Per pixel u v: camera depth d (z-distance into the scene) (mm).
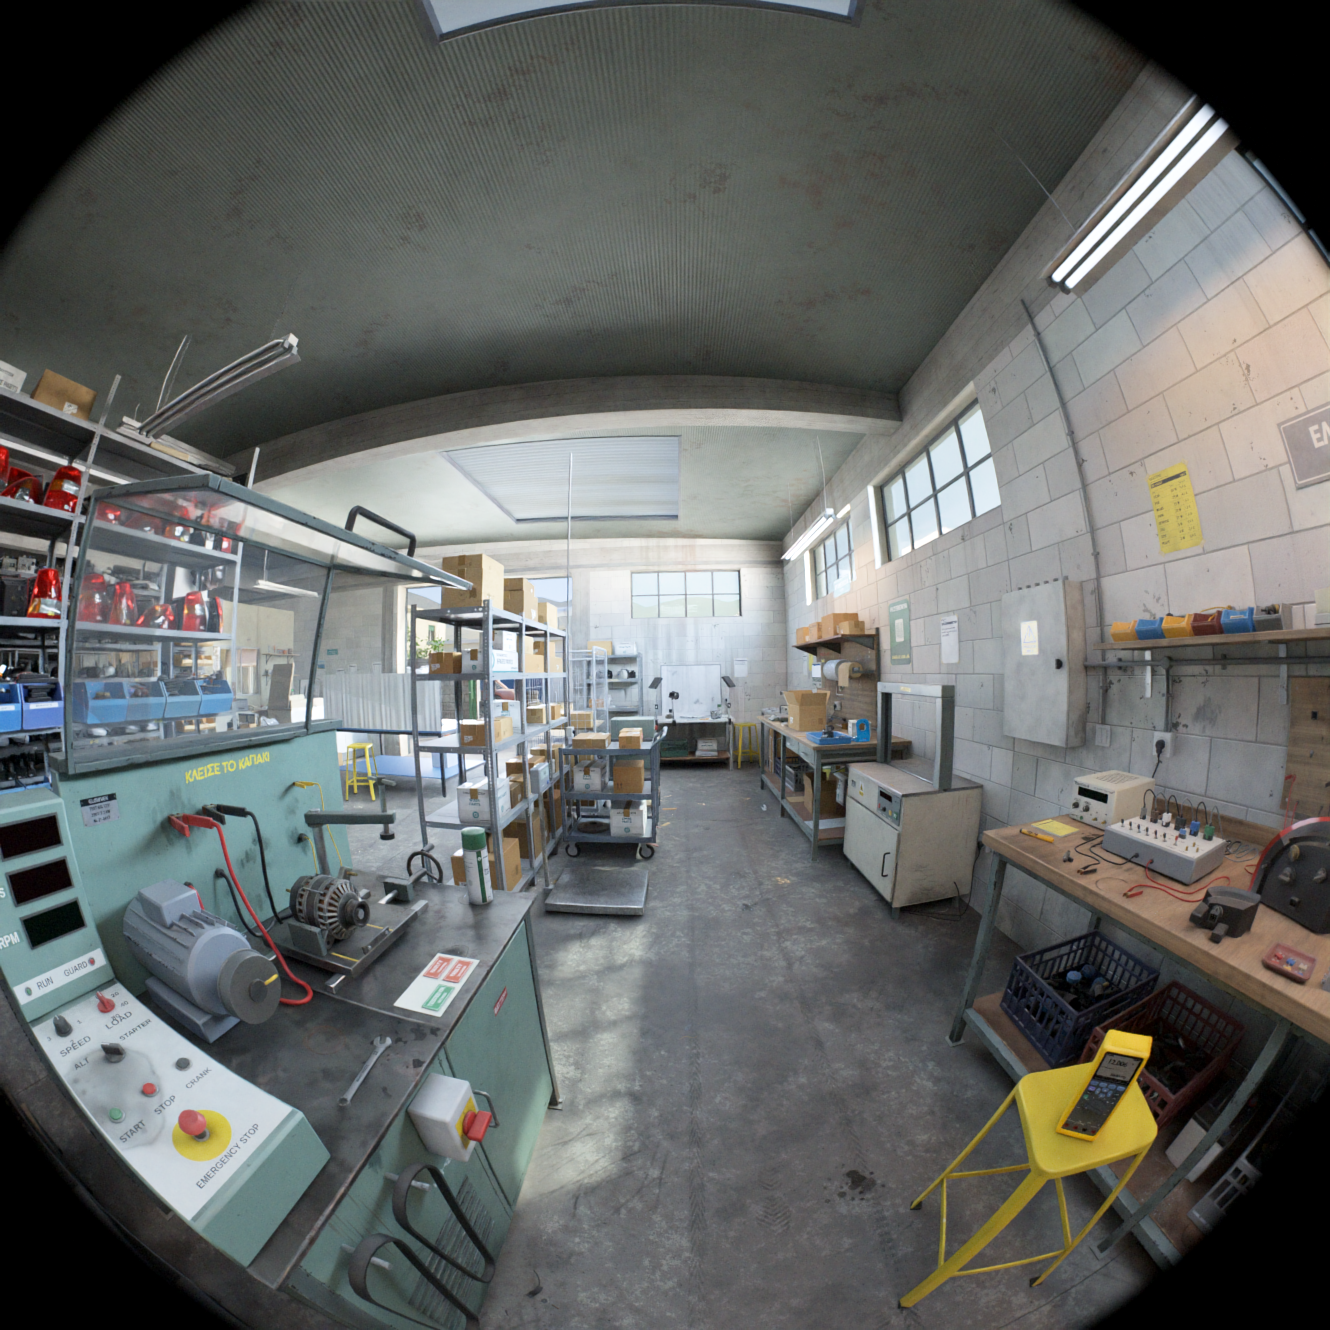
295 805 979
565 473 5032
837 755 3305
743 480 4988
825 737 3304
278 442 3142
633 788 3558
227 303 1389
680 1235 605
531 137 1019
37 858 203
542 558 7537
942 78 481
